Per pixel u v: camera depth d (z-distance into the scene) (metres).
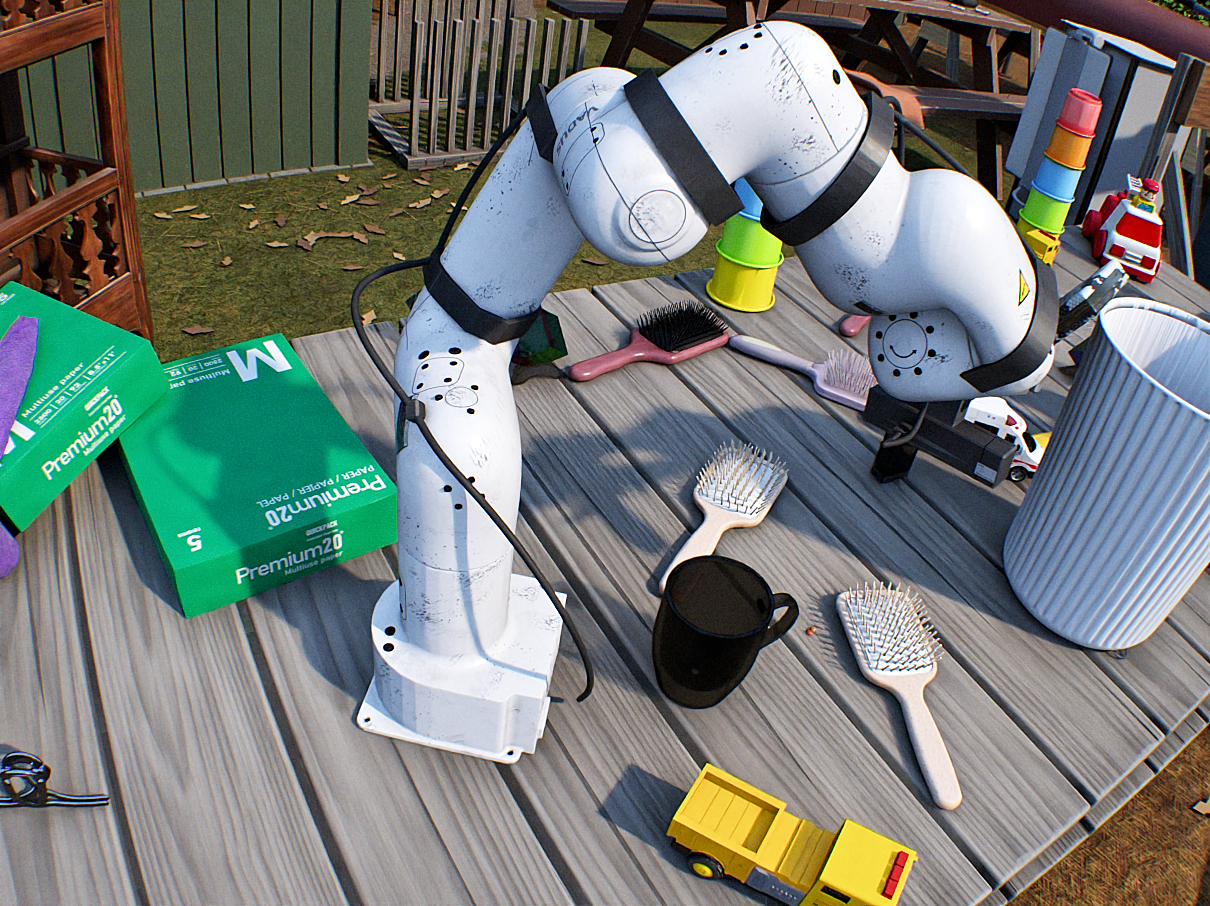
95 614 0.700
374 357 0.529
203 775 0.605
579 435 0.991
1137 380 0.676
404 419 0.545
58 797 0.553
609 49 3.496
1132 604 0.763
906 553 0.908
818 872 0.566
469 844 0.601
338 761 0.637
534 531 0.889
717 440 1.019
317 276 2.262
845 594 0.807
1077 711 0.759
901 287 0.488
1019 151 2.962
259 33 2.460
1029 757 0.713
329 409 0.869
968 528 0.952
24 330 0.783
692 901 0.587
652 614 0.799
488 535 0.562
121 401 0.785
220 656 0.692
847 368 1.141
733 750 0.694
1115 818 1.259
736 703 0.732
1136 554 0.728
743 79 0.414
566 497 0.908
